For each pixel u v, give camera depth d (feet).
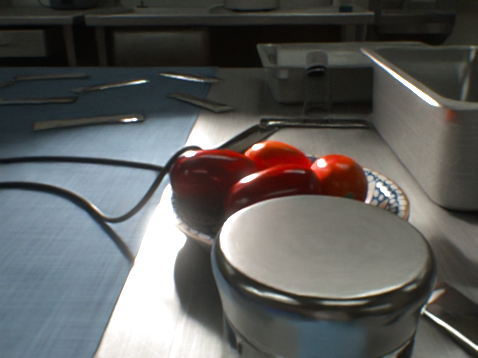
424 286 0.440
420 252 0.477
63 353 0.921
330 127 2.235
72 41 8.190
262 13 7.926
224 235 0.511
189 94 2.771
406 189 1.601
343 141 2.052
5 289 1.109
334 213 0.554
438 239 1.304
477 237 1.312
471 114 1.286
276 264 0.460
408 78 1.558
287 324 0.420
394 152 1.923
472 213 1.441
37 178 1.703
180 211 1.266
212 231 1.315
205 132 2.185
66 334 0.969
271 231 0.518
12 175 1.730
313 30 10.295
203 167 1.287
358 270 0.450
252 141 2.020
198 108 2.549
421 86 1.451
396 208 1.258
